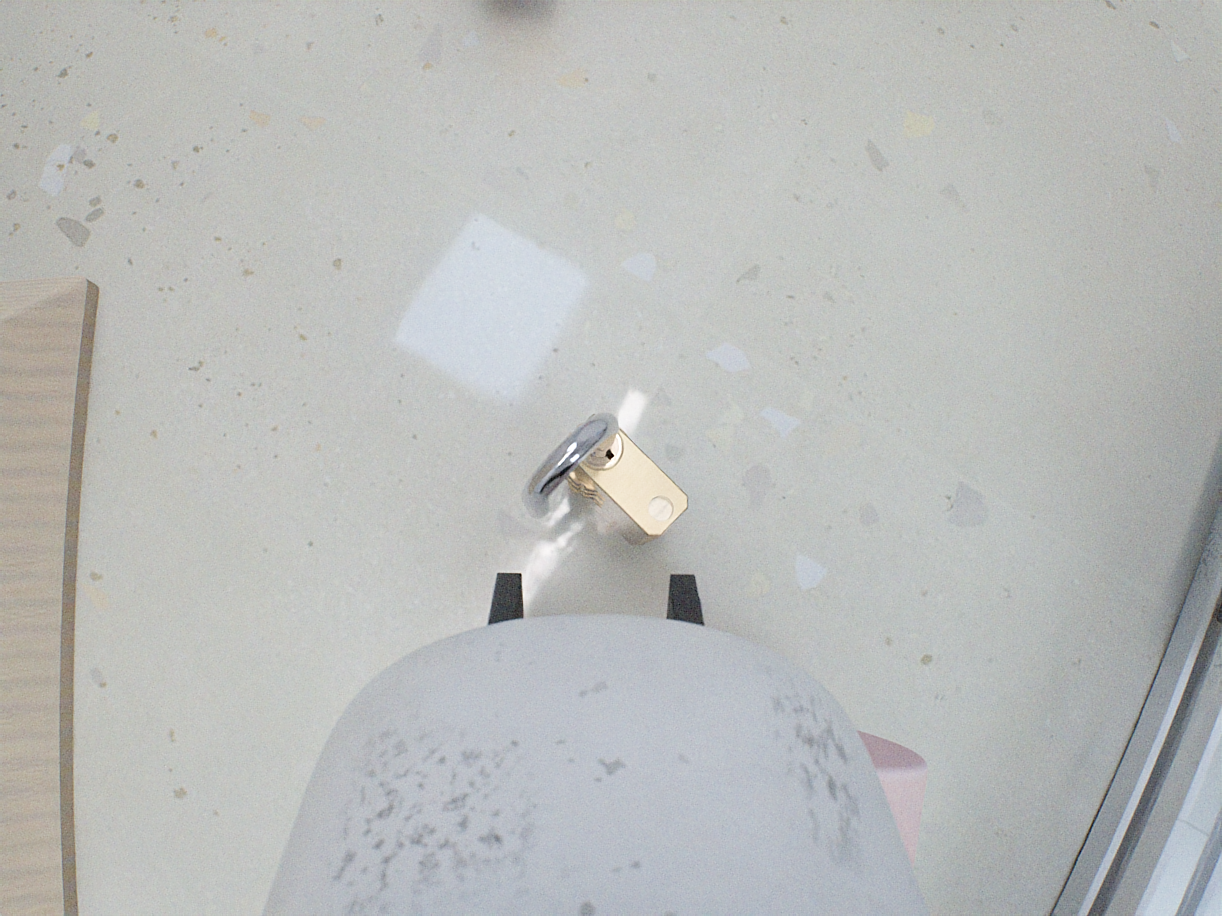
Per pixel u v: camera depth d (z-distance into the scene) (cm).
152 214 20.7
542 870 6.0
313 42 22.0
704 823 6.5
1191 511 21.2
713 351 21.1
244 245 20.7
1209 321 22.5
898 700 19.7
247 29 22.0
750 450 20.6
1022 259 22.3
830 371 21.2
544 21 22.6
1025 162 22.9
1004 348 21.7
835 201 22.2
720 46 22.9
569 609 19.6
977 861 19.0
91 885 17.4
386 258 20.9
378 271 20.8
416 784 7.0
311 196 21.1
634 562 19.9
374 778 7.4
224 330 20.2
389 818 6.8
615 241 21.4
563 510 20.0
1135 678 20.2
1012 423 21.3
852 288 21.7
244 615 19.0
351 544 19.5
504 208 21.4
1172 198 23.2
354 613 19.2
